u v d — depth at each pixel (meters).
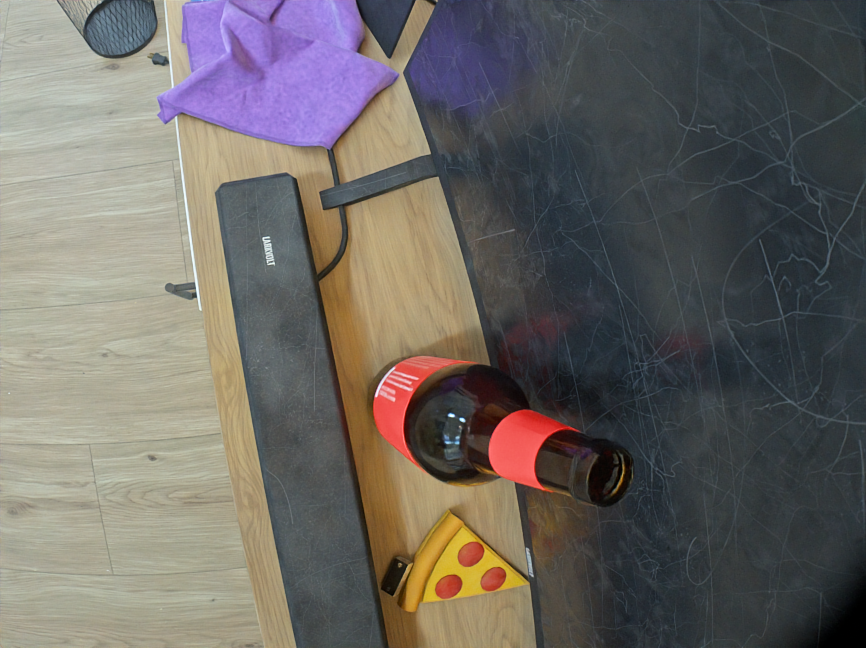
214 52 0.530
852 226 0.068
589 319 0.206
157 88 1.149
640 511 0.142
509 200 0.287
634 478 0.152
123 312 0.906
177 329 0.891
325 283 0.419
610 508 0.165
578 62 0.204
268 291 0.365
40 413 0.801
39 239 0.976
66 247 0.969
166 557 0.666
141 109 1.123
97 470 0.750
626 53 0.170
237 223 0.391
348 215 0.448
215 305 0.411
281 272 0.372
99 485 0.735
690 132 0.138
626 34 0.168
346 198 0.442
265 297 0.362
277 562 0.298
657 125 0.156
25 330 0.882
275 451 0.305
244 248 0.381
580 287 0.215
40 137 1.092
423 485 0.326
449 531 0.290
